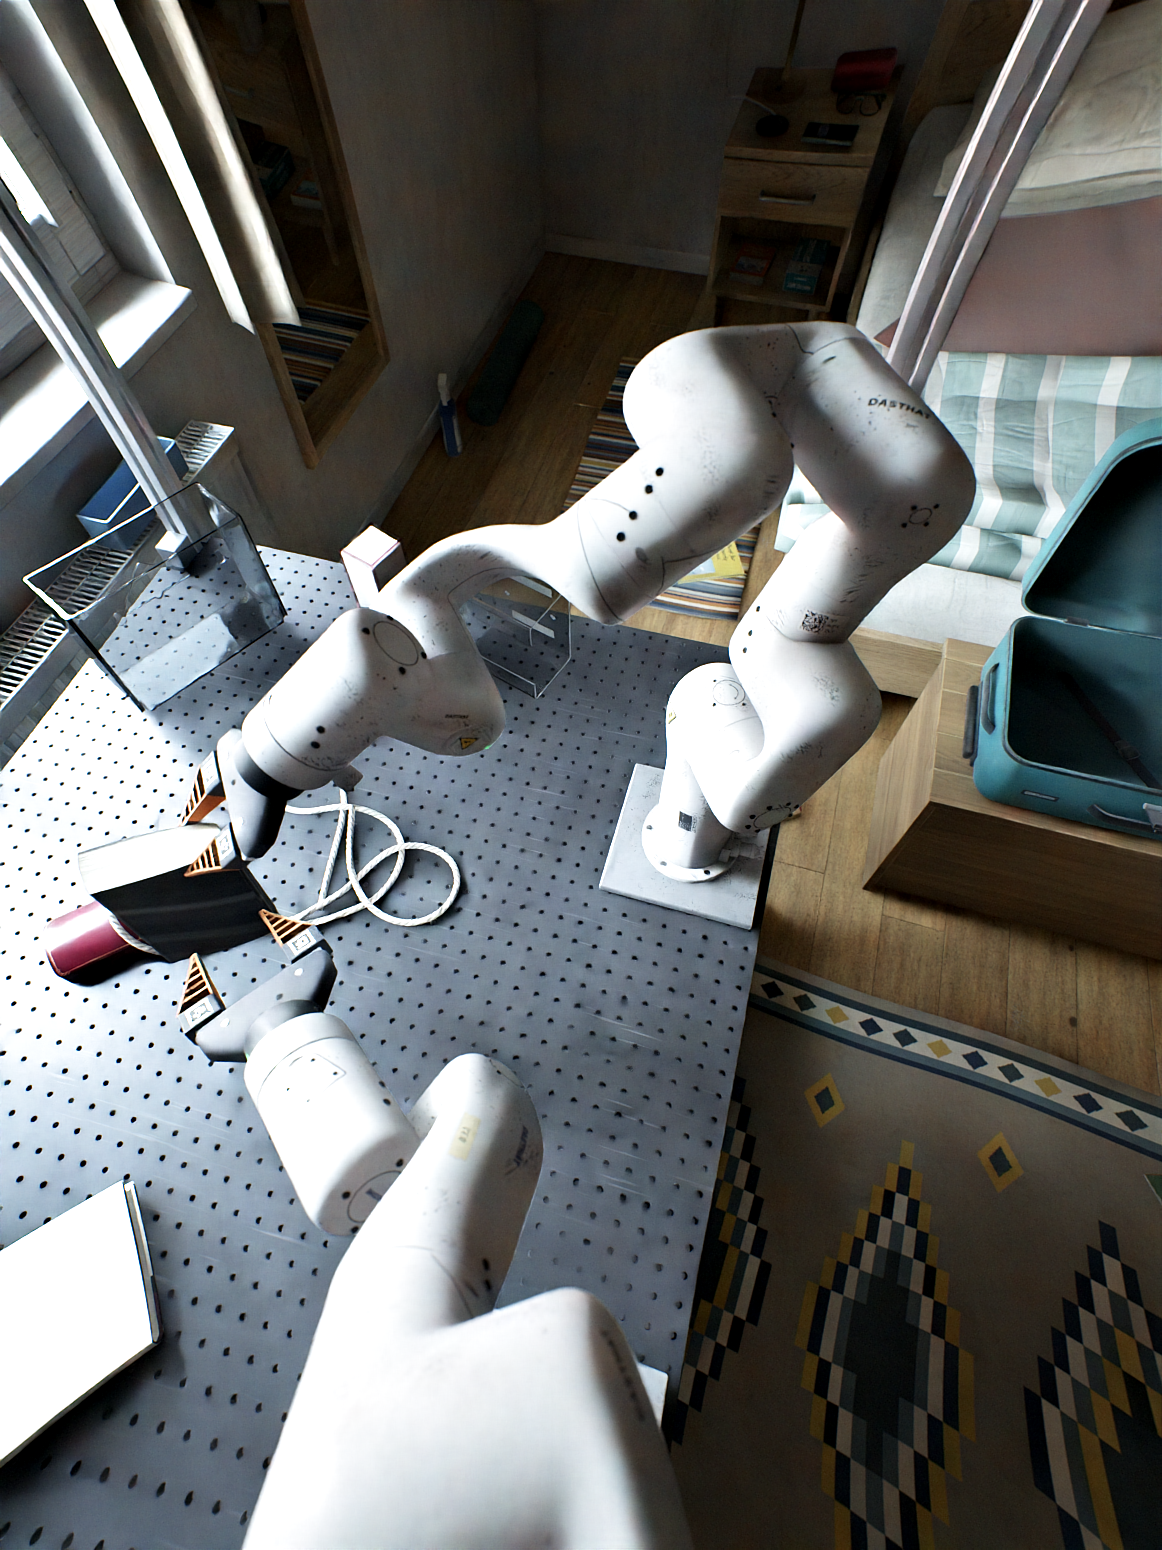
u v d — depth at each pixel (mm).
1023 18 2552
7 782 1112
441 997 950
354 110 1980
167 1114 891
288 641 1232
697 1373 1425
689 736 773
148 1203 848
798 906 1864
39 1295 793
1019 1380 1430
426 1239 402
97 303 1521
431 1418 287
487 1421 284
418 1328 335
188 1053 924
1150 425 1234
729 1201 1555
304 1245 825
